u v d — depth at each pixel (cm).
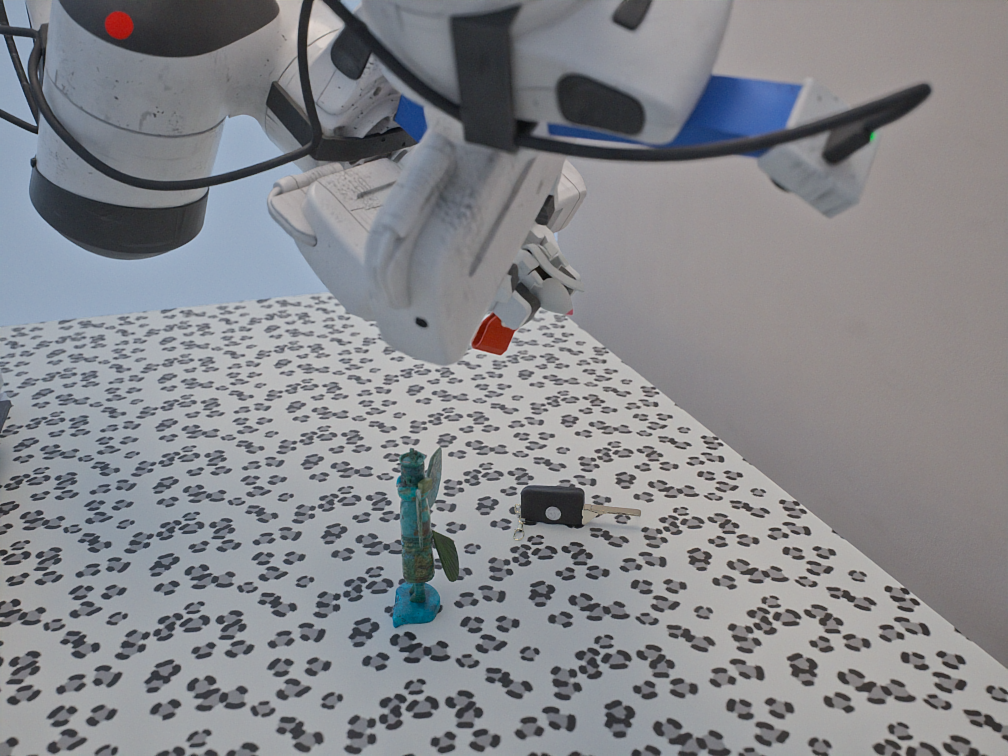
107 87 45.4
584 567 59.0
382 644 52.1
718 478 69.7
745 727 46.0
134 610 55.2
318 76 49.2
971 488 59.0
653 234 97.7
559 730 45.9
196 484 69.6
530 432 77.4
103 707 47.7
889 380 65.1
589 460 72.6
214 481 70.0
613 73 29.5
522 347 96.2
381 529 63.4
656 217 96.5
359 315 45.5
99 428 78.8
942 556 62.3
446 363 38.3
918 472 63.5
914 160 60.1
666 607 55.0
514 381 87.7
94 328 103.0
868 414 67.8
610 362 92.0
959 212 57.0
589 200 113.2
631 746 44.9
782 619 53.9
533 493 63.2
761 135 28.7
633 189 100.9
